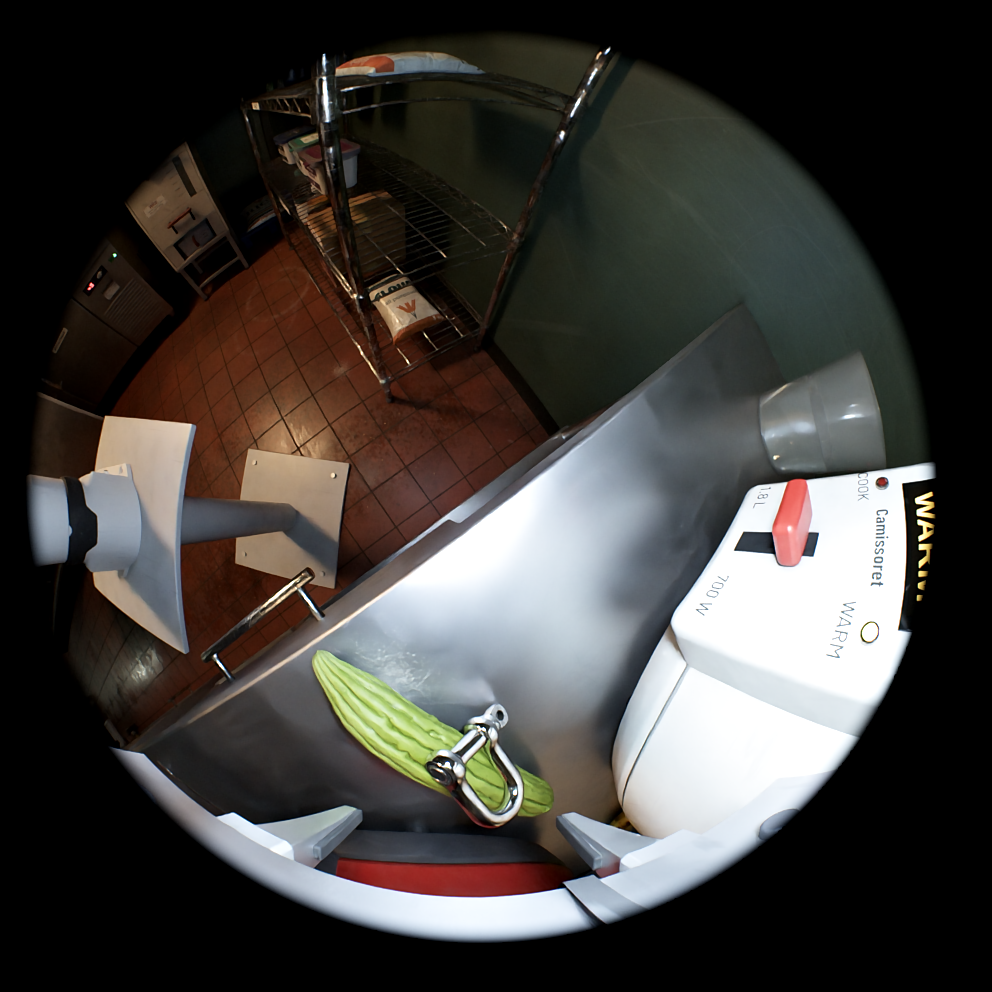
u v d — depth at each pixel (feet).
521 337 2.669
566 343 2.209
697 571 0.520
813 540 0.189
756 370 0.690
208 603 2.408
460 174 1.487
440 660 0.399
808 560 0.182
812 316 0.487
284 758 0.303
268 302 2.887
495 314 2.741
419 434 3.197
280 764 0.297
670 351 1.419
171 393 2.445
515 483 0.540
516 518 0.443
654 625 0.484
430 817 0.343
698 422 0.557
